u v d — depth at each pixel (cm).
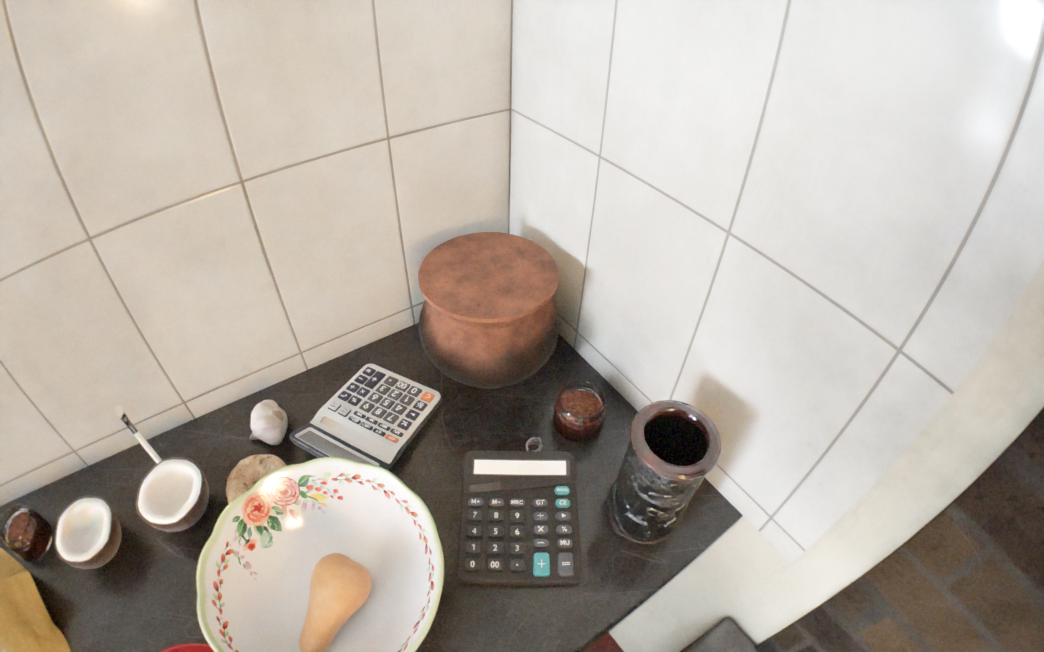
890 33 27.2
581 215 68.2
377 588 53.4
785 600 59.3
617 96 53.7
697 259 53.1
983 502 31.0
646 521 54.6
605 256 67.1
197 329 63.6
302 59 52.1
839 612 49.5
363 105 59.8
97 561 48.6
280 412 68.9
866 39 29.0
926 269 31.7
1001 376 28.6
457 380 71.3
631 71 50.4
